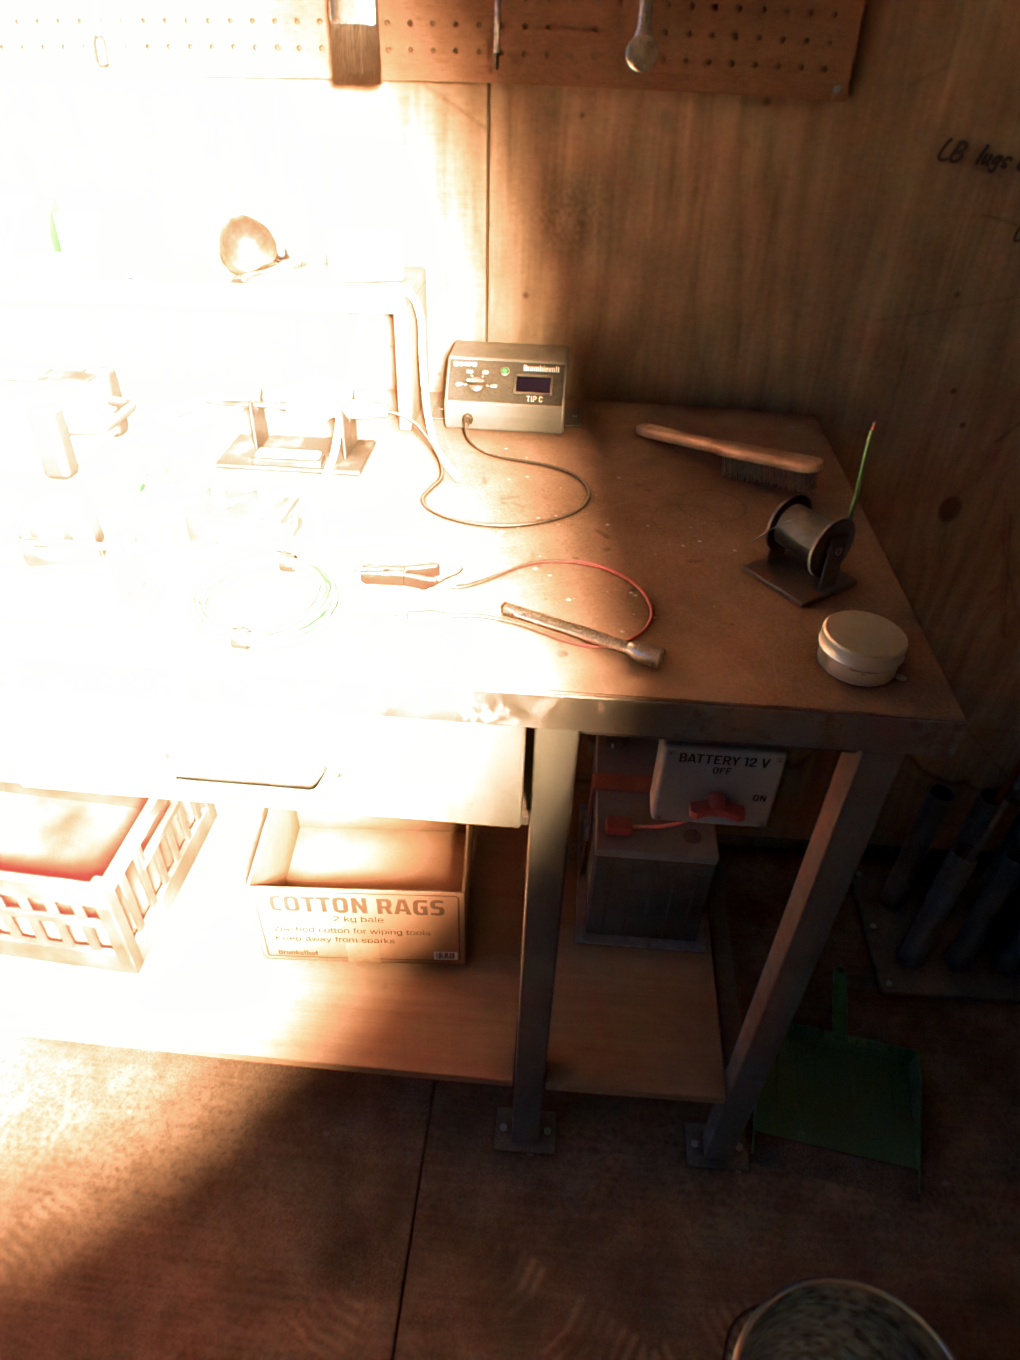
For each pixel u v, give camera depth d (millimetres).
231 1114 1300
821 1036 1395
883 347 1128
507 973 1290
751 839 1738
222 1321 1088
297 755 795
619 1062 1185
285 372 1212
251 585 812
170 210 1090
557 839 857
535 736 777
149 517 909
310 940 1264
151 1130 1276
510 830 1509
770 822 1687
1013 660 1413
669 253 1080
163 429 1087
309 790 774
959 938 1486
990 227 1030
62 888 1146
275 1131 1283
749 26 913
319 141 1031
